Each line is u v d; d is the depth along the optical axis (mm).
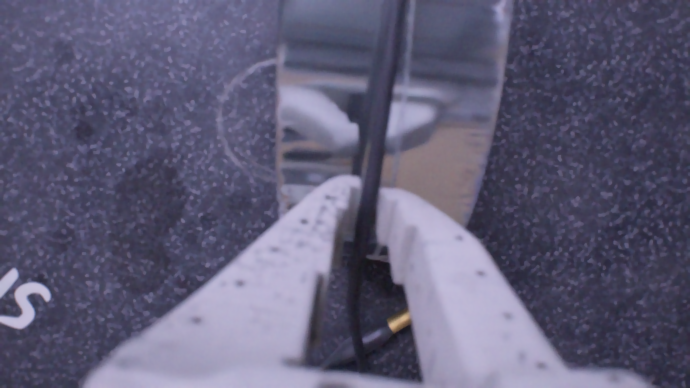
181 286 259
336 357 254
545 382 58
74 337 261
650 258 264
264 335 71
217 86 249
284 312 76
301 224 96
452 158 128
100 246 256
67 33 244
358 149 127
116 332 261
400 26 104
